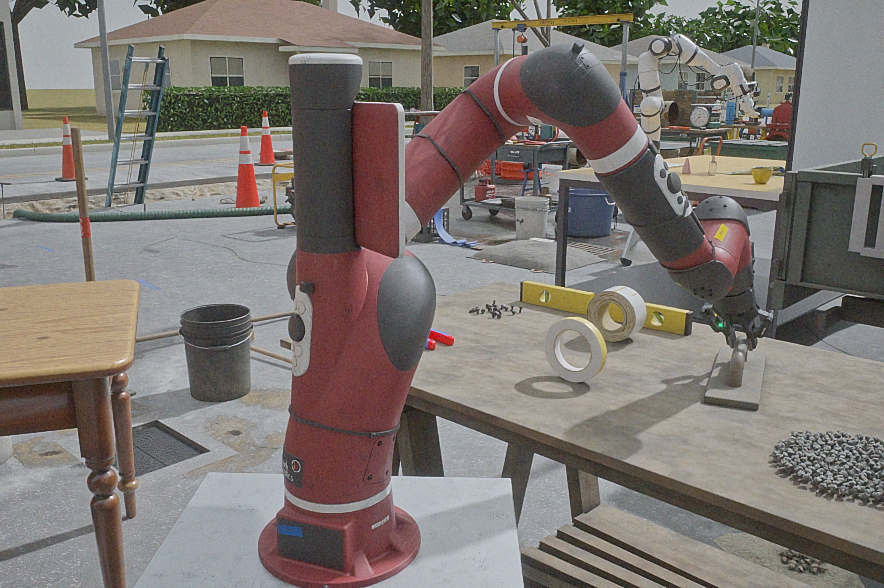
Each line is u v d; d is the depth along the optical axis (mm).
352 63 874
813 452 1179
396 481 1213
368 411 937
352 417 935
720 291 1268
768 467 1156
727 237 1292
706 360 1612
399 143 824
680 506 1152
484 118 1219
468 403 1390
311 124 878
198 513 1118
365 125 867
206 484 1200
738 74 4379
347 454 944
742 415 1341
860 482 1079
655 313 1816
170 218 8300
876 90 4060
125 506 2538
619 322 1871
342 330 933
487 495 1172
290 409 974
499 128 1229
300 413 958
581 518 1951
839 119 3772
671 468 1154
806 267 3025
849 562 996
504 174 11477
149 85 8579
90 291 2291
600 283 4645
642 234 1215
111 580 1858
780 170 4251
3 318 2022
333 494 957
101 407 1752
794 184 2975
